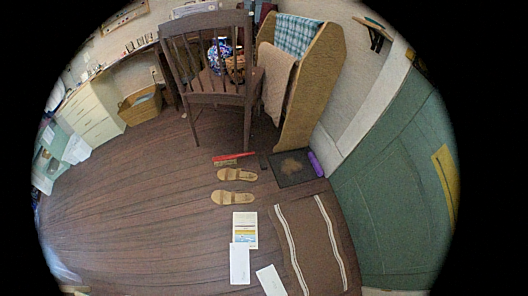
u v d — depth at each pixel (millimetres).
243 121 1172
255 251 762
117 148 1080
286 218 834
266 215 850
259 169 978
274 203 881
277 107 802
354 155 645
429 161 212
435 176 190
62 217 708
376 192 538
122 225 782
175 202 872
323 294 623
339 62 424
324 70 473
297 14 489
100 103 728
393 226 431
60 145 772
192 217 836
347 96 563
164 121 1198
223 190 864
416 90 169
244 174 940
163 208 853
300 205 865
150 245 746
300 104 662
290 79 652
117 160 1018
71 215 745
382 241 503
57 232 607
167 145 1067
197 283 675
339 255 722
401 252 358
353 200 719
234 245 772
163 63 802
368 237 606
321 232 794
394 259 396
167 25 266
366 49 290
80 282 471
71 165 1020
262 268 721
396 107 302
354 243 732
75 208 785
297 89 570
